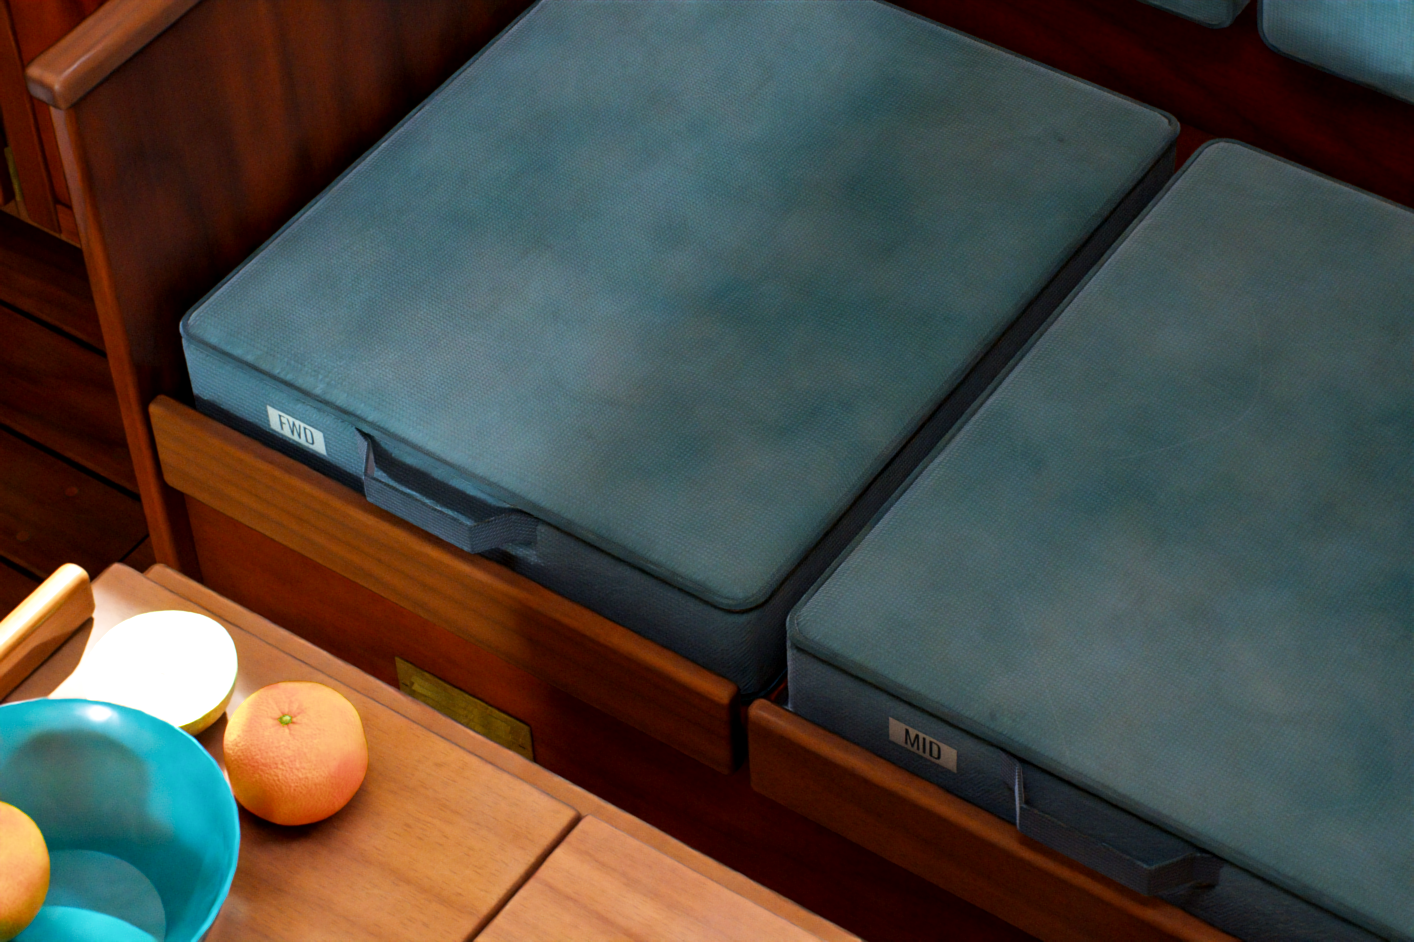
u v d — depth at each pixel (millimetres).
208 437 2176
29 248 2884
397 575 2139
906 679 1944
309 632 2299
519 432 2091
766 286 2176
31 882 1420
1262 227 2187
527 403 2108
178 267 2176
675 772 2125
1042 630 1961
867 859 2053
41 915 1467
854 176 2239
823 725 2009
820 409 2092
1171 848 1876
